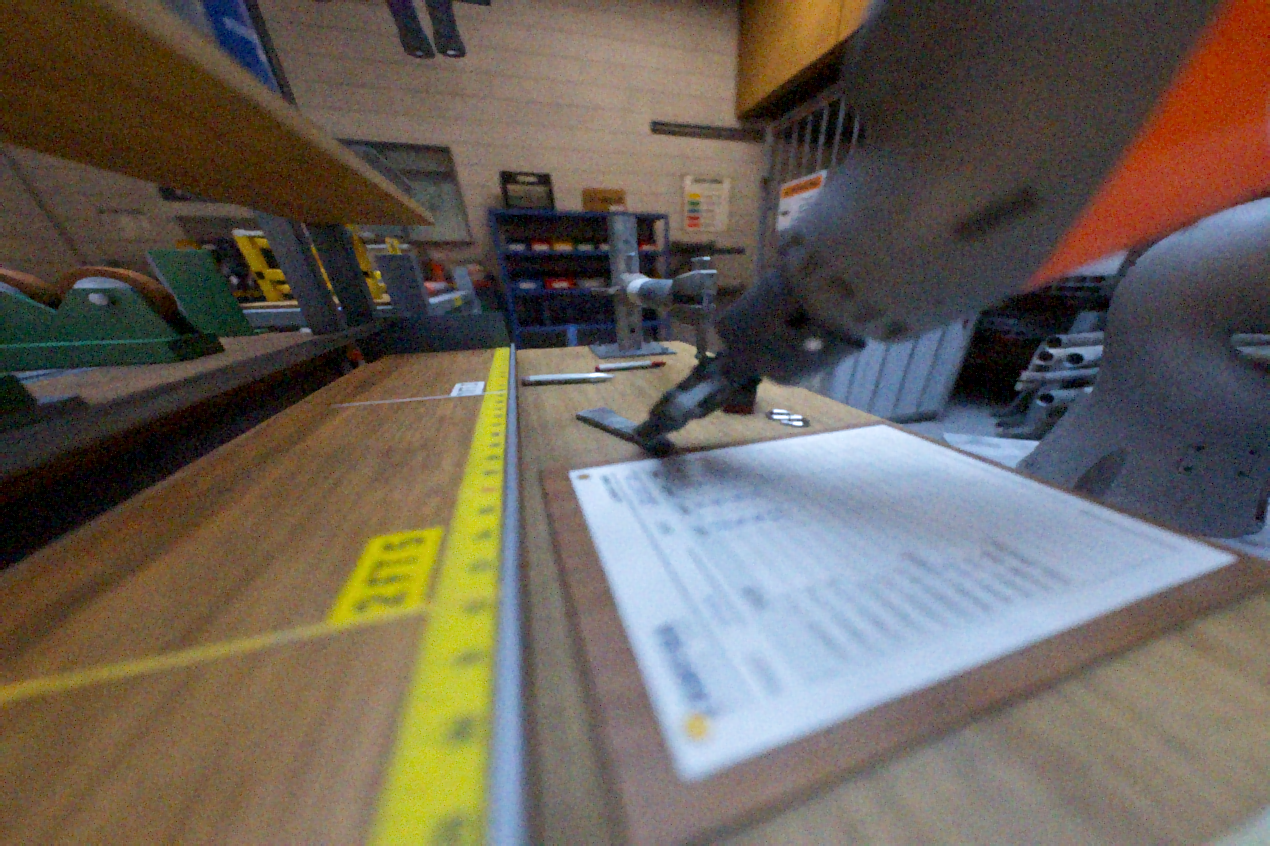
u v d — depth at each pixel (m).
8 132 0.227
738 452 0.327
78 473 0.298
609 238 0.688
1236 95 0.107
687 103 3.221
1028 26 0.114
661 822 0.106
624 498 0.261
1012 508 0.245
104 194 2.589
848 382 2.035
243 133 0.233
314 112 2.670
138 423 0.224
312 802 0.099
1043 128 0.123
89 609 0.158
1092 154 0.123
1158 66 0.107
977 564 0.198
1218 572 0.192
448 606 0.157
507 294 3.154
